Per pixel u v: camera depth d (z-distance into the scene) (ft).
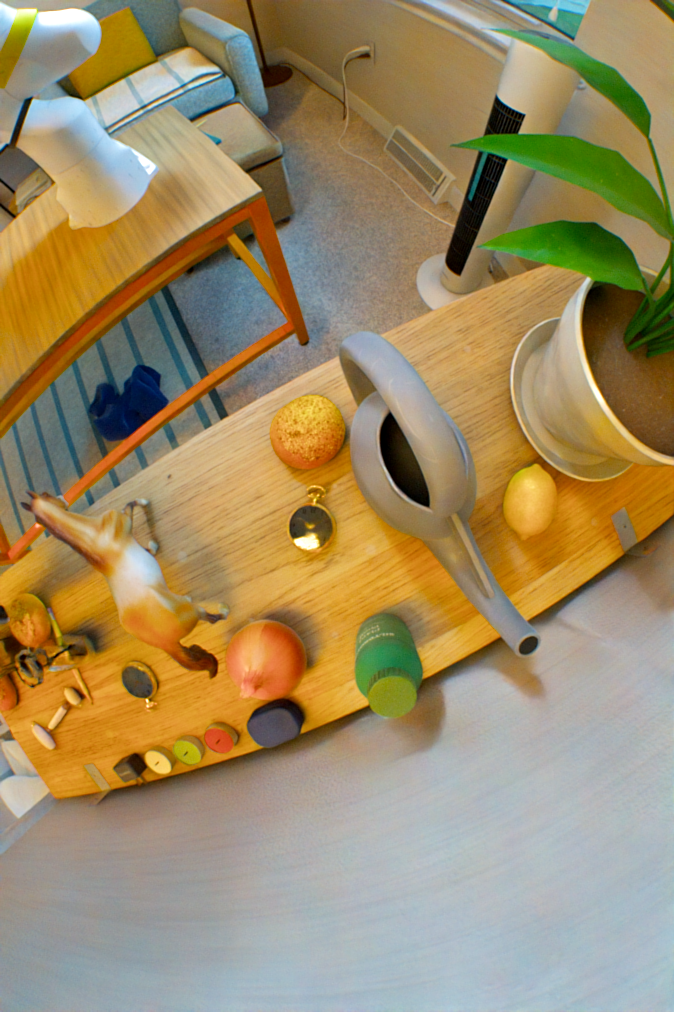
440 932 0.386
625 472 1.281
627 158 1.565
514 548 1.304
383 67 2.828
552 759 0.688
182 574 1.366
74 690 1.365
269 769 1.261
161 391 4.073
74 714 1.392
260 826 0.919
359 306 3.982
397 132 3.644
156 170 1.597
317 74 3.887
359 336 0.860
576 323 0.799
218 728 1.304
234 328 4.054
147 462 4.070
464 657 1.432
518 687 1.043
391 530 1.329
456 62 2.046
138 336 4.104
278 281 2.426
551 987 0.184
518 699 0.987
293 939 0.459
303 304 4.016
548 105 1.252
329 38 2.933
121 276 1.601
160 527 1.373
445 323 1.327
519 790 0.656
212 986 0.334
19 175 3.772
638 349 0.882
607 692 0.777
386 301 3.967
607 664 0.876
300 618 1.341
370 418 0.985
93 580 1.388
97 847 0.964
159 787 1.397
